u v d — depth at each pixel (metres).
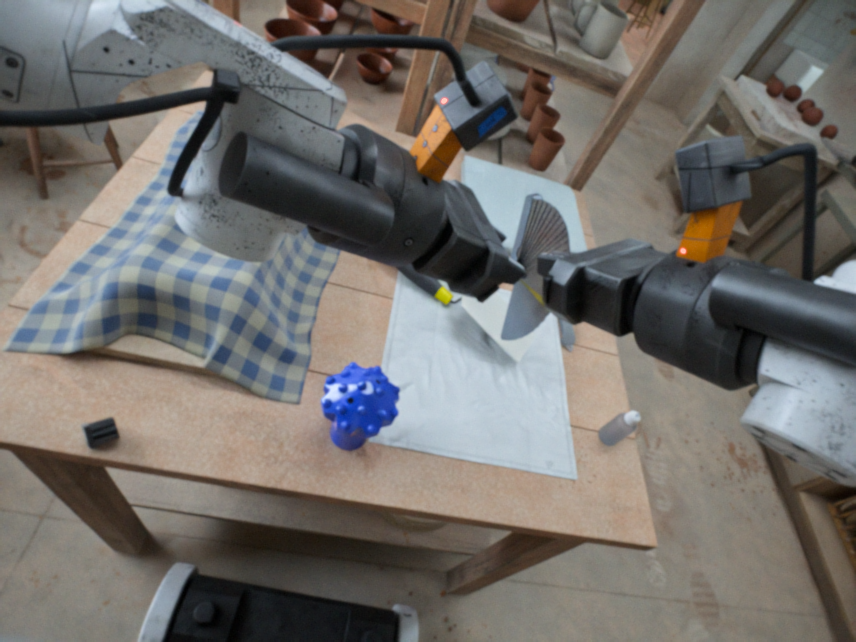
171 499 1.067
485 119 0.303
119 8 0.209
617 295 0.356
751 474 1.970
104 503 0.885
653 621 1.471
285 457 0.635
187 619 0.953
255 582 1.207
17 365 0.595
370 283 0.865
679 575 1.593
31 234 1.581
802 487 1.851
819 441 0.242
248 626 0.995
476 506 0.679
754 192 3.184
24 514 1.136
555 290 0.387
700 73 4.079
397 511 0.655
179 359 0.648
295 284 0.793
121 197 0.803
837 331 0.227
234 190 0.233
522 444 0.762
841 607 1.614
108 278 0.613
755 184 3.192
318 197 0.257
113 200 0.794
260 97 0.252
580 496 0.741
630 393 2.026
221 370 0.646
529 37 1.102
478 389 0.799
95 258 0.717
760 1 3.545
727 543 1.730
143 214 0.791
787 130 2.446
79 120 0.202
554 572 1.467
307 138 0.270
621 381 0.919
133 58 0.214
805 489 1.849
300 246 0.831
